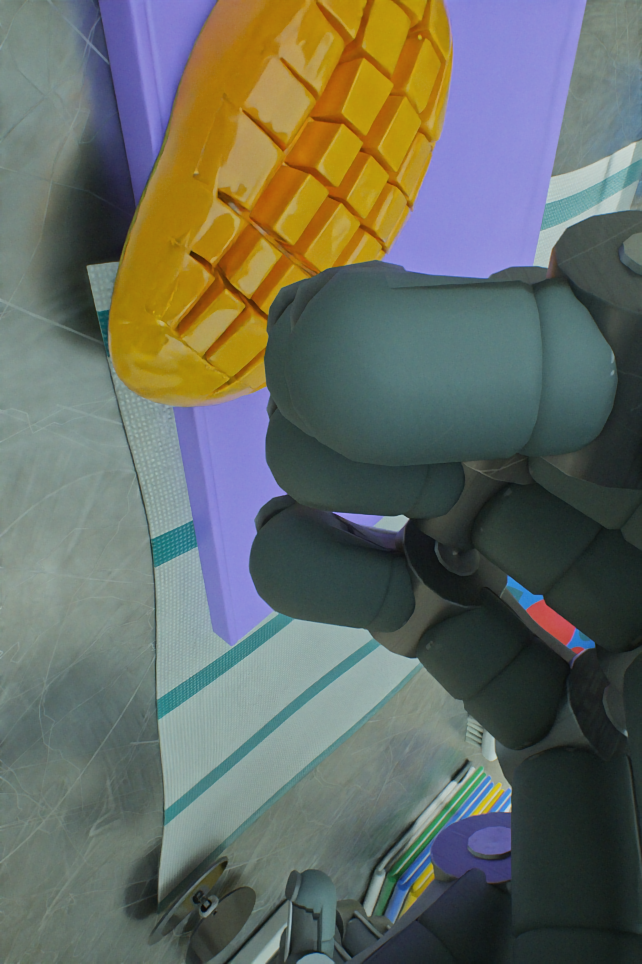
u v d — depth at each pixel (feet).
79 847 0.843
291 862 1.496
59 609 0.634
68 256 0.484
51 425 0.537
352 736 1.413
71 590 0.635
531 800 0.310
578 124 0.940
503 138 0.757
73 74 0.432
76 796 0.790
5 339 0.478
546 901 0.279
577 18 0.758
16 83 0.410
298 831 1.435
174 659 0.804
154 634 0.759
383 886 2.151
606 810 0.291
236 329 0.489
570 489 0.239
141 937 1.098
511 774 0.347
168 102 0.450
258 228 0.487
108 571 0.659
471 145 0.719
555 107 0.808
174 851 1.037
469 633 0.331
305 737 1.217
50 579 0.609
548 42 0.738
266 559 0.327
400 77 0.476
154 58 0.431
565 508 0.287
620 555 0.281
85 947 0.974
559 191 0.982
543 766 0.314
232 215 0.450
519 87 0.736
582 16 0.764
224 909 1.254
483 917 0.320
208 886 1.135
